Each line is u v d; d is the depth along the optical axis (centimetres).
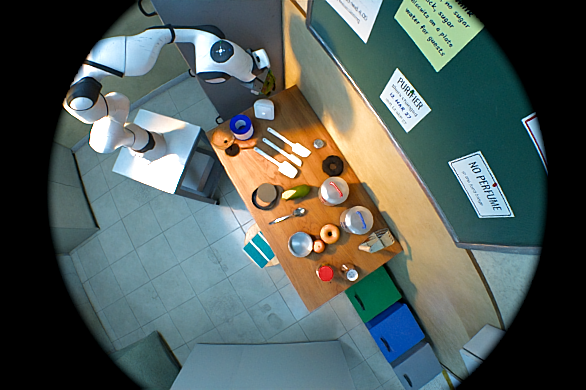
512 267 47.2
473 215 51.3
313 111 115.7
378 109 64.7
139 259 171.8
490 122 35.6
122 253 171.7
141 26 127.8
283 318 169.9
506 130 33.3
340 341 168.7
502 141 35.1
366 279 132.9
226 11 71.5
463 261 66.6
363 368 165.8
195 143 115.3
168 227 176.7
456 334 96.7
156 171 110.2
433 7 32.2
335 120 99.3
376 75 57.0
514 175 35.9
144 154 102.5
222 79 68.7
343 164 112.1
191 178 151.2
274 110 115.0
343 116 90.4
